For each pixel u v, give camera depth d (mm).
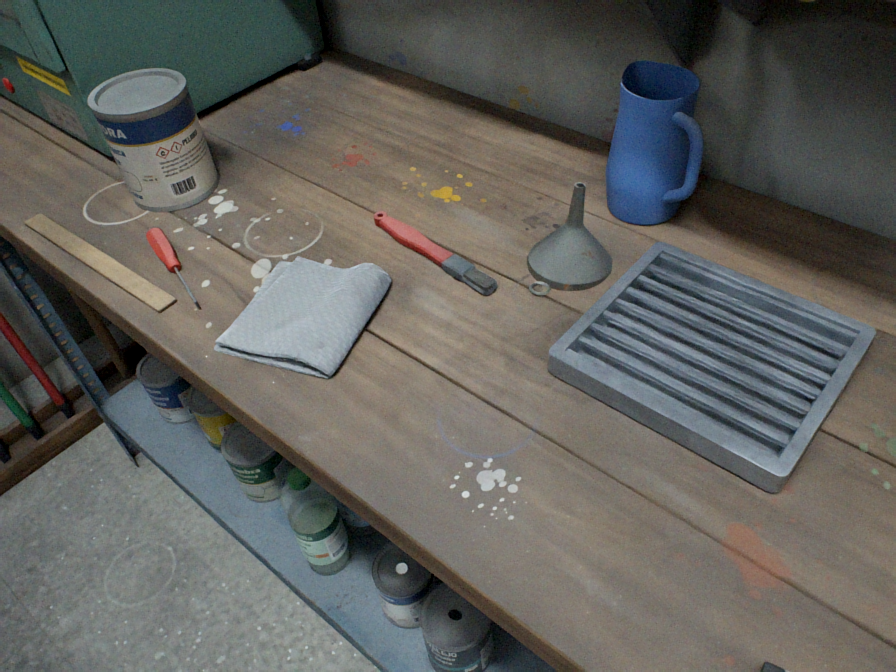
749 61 755
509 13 919
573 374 638
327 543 1196
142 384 1470
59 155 998
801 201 811
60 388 1910
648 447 602
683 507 562
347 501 613
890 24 652
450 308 735
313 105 1049
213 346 718
